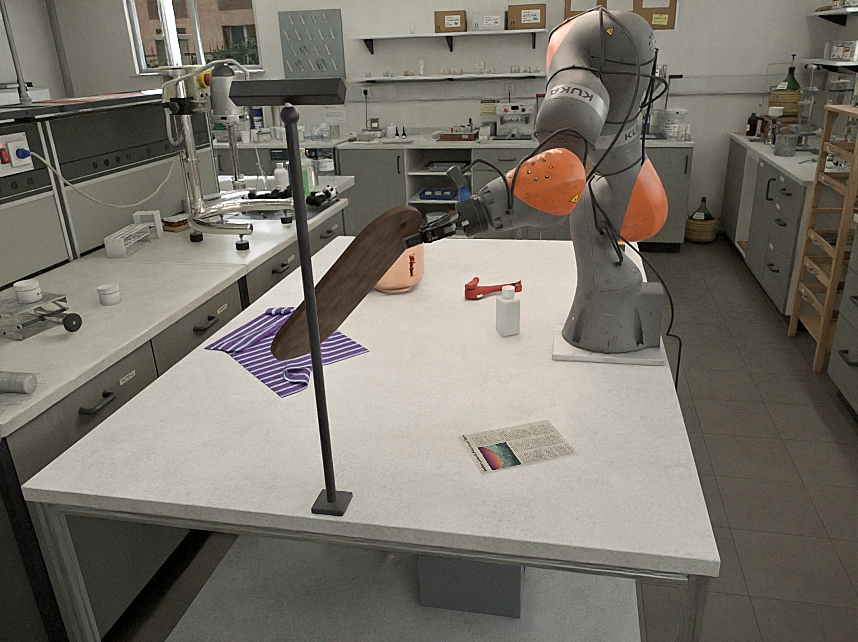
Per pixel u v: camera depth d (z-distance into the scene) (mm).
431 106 6246
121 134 2980
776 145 4503
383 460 1378
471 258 2669
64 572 1420
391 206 5906
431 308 2172
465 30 5813
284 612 1853
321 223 3394
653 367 1728
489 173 5626
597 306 1768
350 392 1657
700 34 5588
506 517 1199
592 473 1312
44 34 6521
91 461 1411
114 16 6542
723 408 3241
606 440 1419
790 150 4463
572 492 1259
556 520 1187
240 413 1578
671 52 5680
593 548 1120
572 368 1738
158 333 2108
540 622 1792
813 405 3239
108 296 2205
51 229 2614
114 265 2646
